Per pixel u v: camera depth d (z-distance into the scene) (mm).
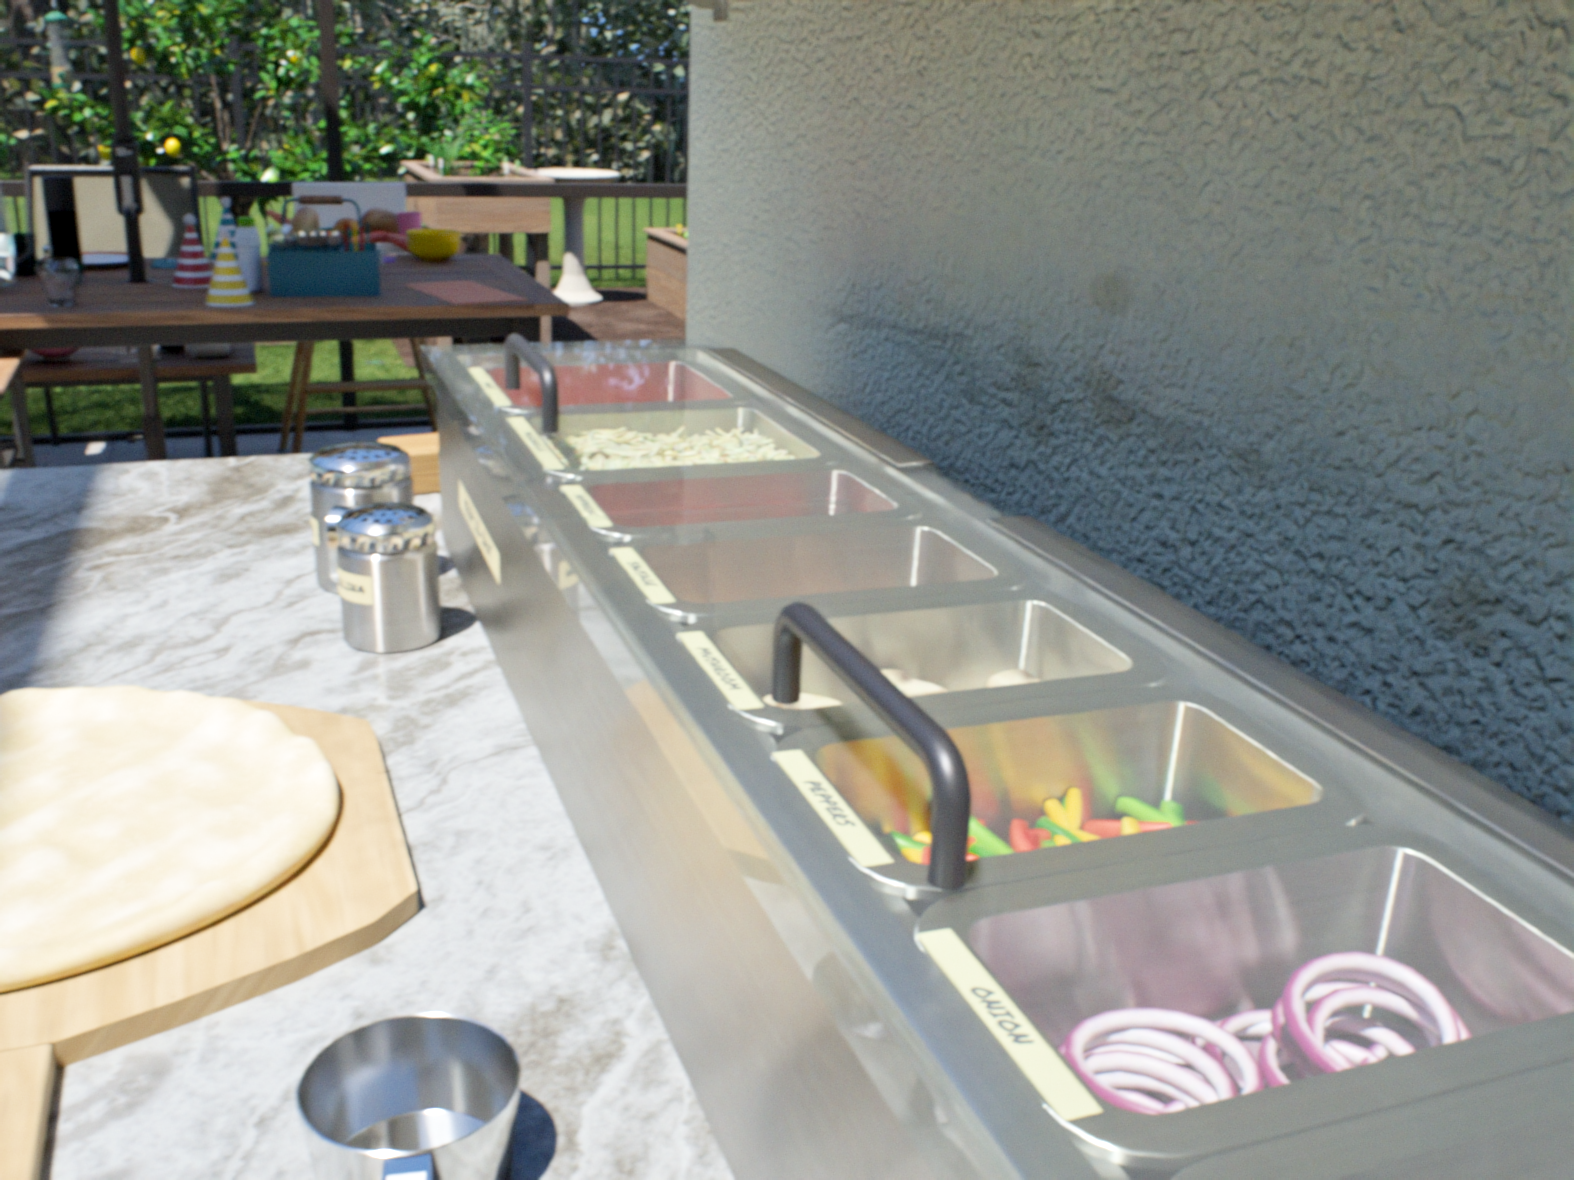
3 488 1219
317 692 847
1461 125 530
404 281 3698
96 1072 521
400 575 891
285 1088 517
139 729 755
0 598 972
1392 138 562
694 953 496
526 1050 544
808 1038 390
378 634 900
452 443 996
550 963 598
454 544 1031
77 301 3236
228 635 925
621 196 5359
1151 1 701
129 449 4927
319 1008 563
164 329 3225
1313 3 596
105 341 3191
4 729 746
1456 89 530
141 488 1234
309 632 935
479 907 636
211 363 4087
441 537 1135
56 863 624
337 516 955
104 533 1113
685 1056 521
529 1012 566
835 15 1065
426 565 903
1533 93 498
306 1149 489
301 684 857
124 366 4008
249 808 678
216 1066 527
